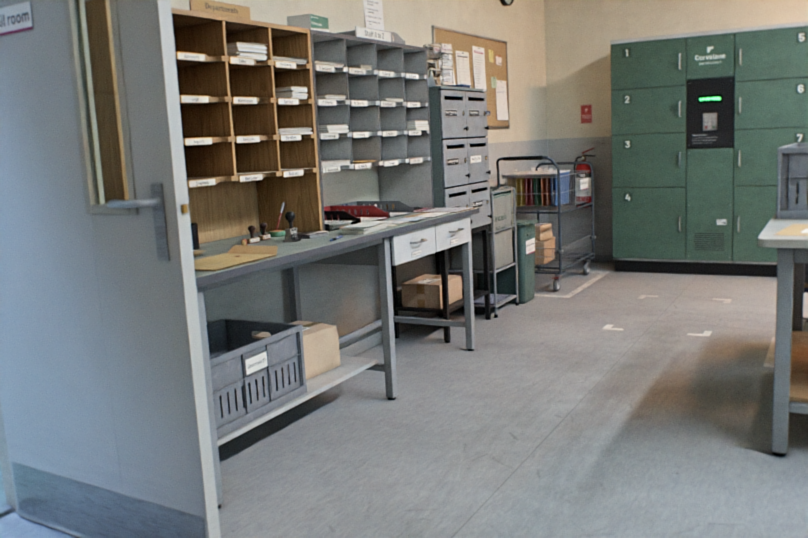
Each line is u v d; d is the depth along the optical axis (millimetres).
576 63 6874
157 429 2142
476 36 5646
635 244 6392
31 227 2291
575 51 6861
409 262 4930
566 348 4312
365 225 3377
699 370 3796
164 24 1902
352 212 4025
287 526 2456
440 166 4393
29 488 2528
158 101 1935
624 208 6387
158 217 1993
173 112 1939
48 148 2190
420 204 4416
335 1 4125
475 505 2533
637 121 6223
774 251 5895
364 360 3629
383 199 4526
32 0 2125
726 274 6133
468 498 2585
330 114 3667
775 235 2670
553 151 7105
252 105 3202
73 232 2192
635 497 2525
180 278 1996
